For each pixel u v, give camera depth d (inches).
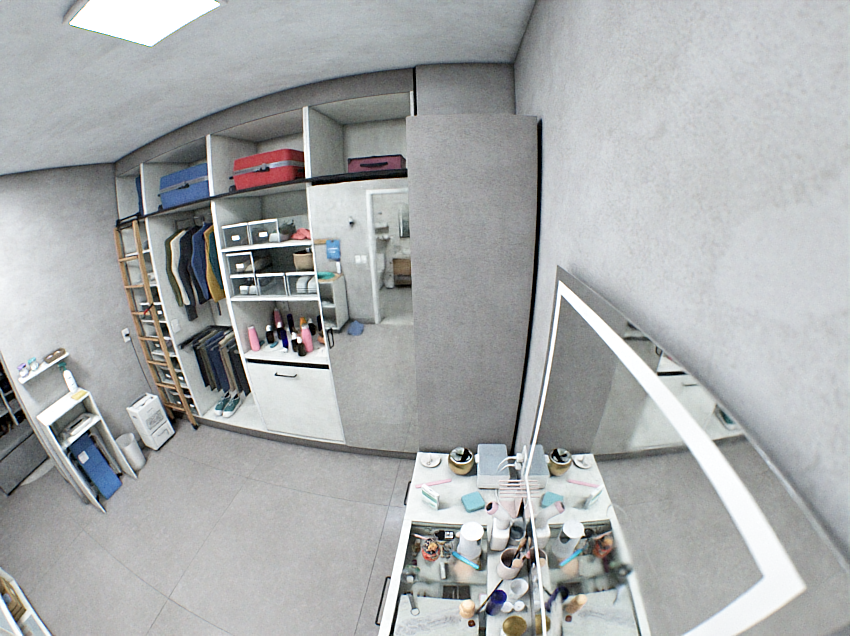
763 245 6.81
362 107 66.52
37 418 44.03
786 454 5.10
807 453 4.21
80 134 37.84
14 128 18.42
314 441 98.43
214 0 19.64
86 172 58.69
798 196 4.71
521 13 31.73
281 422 97.48
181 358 95.67
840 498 2.50
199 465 86.20
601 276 22.60
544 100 34.02
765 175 6.02
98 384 71.68
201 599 44.13
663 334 14.11
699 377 10.82
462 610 28.69
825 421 3.77
